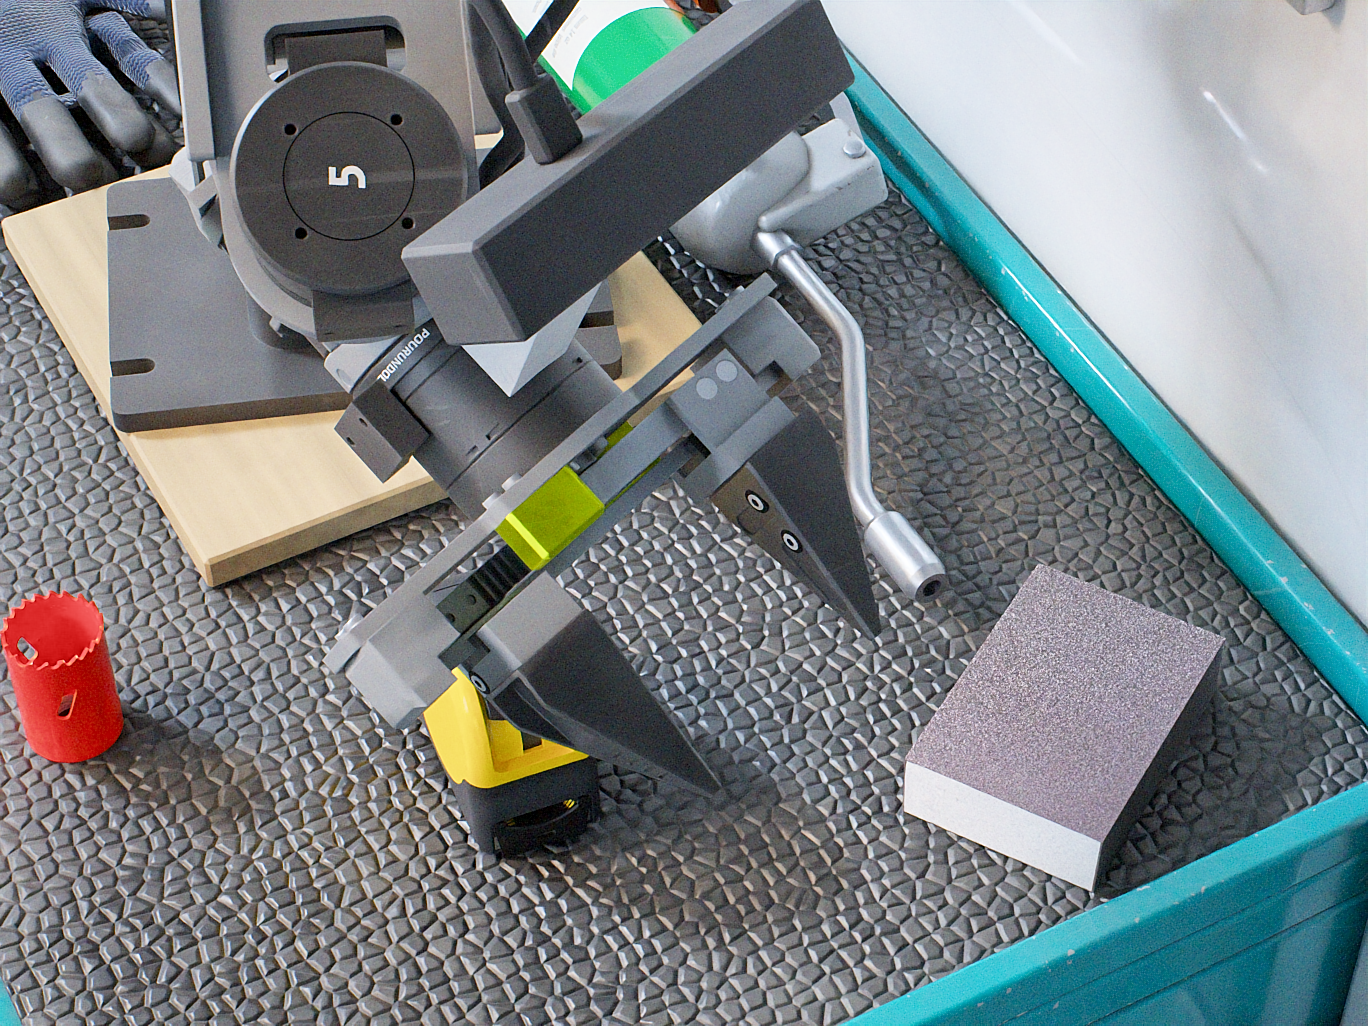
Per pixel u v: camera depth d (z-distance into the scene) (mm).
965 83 1138
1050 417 1091
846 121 1120
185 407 1018
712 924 918
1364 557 1006
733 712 979
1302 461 1019
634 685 776
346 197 706
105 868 908
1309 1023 1033
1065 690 965
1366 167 924
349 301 708
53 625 931
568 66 1148
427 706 749
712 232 1093
